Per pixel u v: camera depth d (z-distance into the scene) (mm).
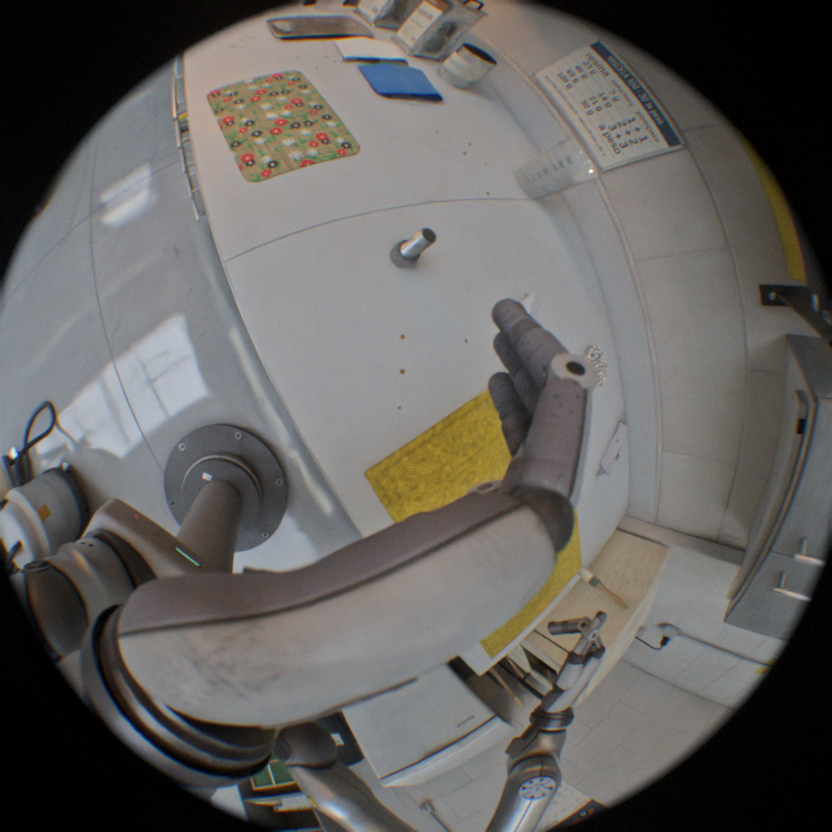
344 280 288
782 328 180
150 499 828
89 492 651
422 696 1091
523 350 100
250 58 123
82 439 632
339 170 260
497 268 384
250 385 1019
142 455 807
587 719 818
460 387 372
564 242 464
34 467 432
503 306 115
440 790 646
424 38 189
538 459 65
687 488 542
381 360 319
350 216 279
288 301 264
